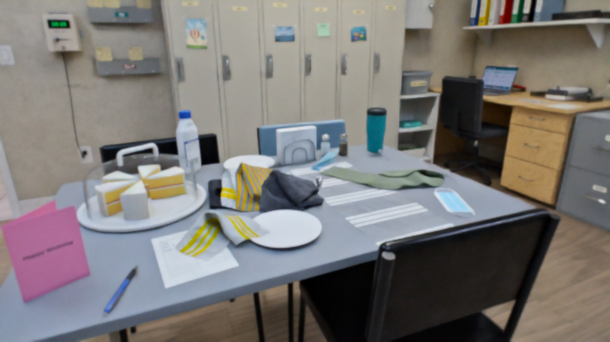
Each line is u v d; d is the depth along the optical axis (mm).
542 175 2612
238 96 2543
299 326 1159
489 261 729
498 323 1557
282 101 2685
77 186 1138
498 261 741
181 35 2290
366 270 1142
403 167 1285
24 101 2369
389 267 606
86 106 2517
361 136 3056
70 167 2582
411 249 629
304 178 1186
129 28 2491
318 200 984
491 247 711
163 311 612
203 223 799
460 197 1027
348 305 989
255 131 2665
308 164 1327
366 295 1028
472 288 749
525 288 815
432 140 3489
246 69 2513
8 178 2441
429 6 3198
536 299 1701
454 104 3062
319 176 1093
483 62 3713
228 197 982
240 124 2605
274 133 1558
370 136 1452
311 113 2808
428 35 3500
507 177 2880
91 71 2472
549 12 2881
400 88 3078
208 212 811
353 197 1034
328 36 2688
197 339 1487
